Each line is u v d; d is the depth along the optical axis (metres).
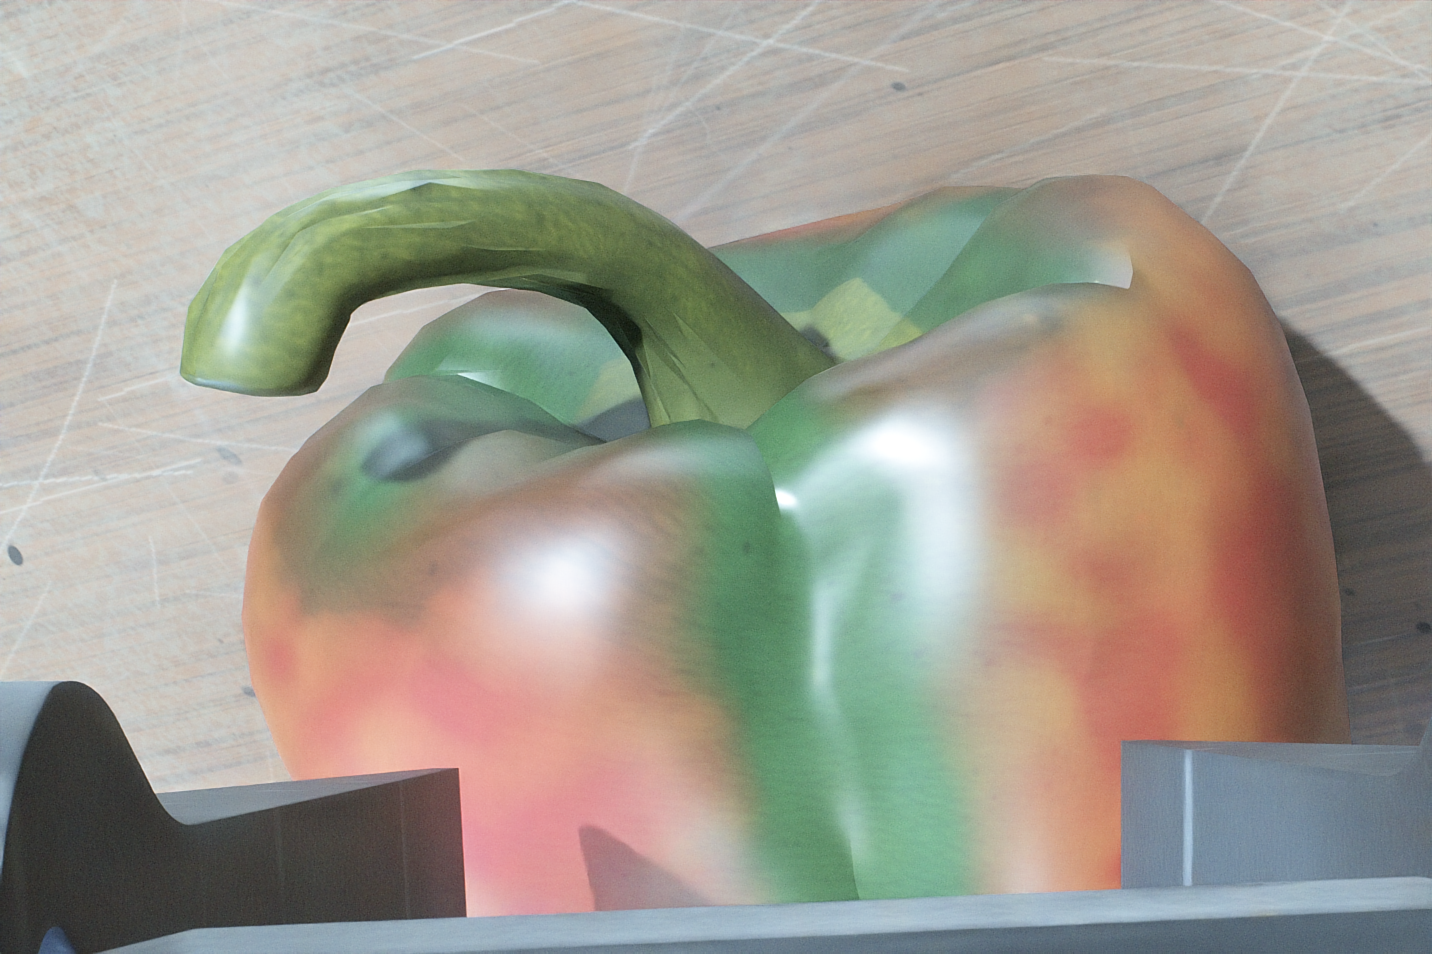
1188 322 0.202
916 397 0.193
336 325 0.187
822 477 0.194
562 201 0.198
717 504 0.192
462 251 0.191
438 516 0.194
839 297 0.227
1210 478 0.198
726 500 0.193
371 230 0.187
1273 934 0.069
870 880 0.199
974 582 0.192
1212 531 0.198
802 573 0.195
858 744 0.195
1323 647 0.214
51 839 0.109
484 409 0.216
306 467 0.207
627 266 0.202
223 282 0.184
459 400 0.216
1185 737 0.199
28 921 0.107
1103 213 0.210
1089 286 0.200
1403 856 0.131
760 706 0.194
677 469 0.193
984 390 0.193
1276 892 0.070
